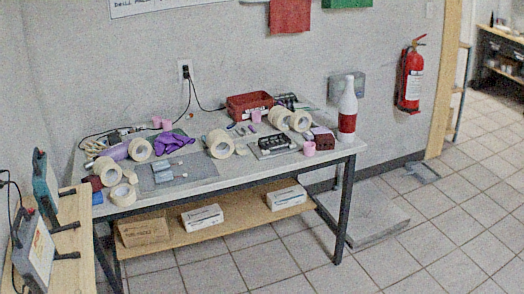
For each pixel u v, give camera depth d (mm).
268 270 1880
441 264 1794
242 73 1866
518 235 1875
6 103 1042
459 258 1809
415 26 2148
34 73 1444
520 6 3444
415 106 2212
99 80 1596
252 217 1905
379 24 2040
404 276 1759
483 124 3255
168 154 1488
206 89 1831
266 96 1825
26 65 1349
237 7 1698
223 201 2031
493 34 3541
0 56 1010
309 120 1614
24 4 1284
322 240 2063
